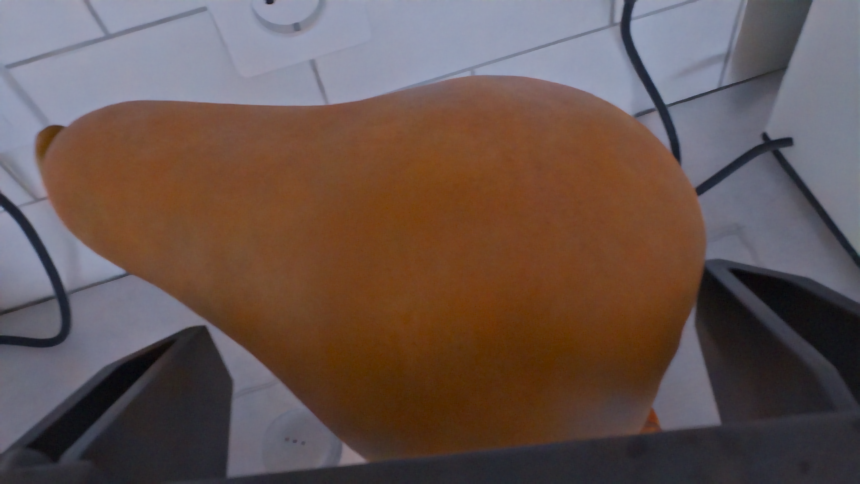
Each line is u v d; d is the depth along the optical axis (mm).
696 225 97
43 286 553
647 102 581
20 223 450
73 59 408
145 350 111
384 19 445
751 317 90
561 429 89
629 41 472
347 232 91
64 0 379
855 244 471
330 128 104
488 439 88
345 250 91
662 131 576
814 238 508
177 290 118
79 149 125
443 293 84
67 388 520
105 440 87
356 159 95
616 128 94
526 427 88
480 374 85
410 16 449
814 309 97
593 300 84
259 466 470
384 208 89
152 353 112
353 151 97
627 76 549
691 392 459
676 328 93
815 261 498
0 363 539
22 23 383
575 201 85
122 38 406
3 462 58
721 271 105
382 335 88
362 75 476
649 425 418
